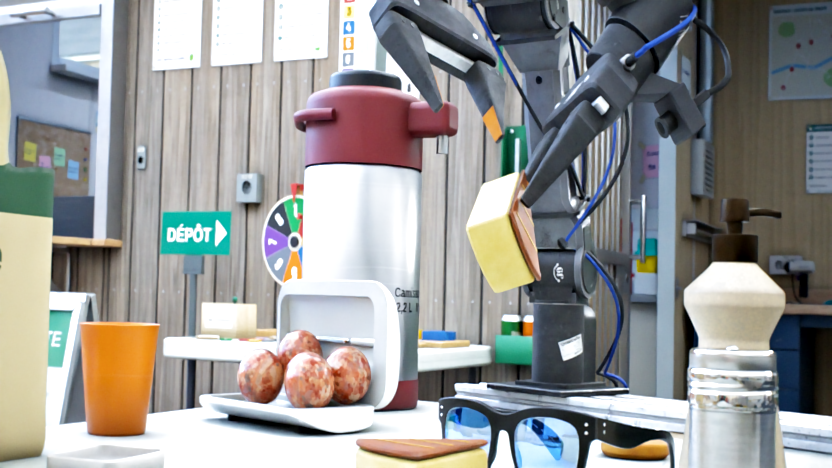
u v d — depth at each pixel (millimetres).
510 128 3399
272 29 3800
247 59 3835
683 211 5403
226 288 3831
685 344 5445
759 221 5868
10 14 4142
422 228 3513
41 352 887
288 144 3749
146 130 4019
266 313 3754
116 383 1015
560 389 1336
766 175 5864
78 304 3205
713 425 634
